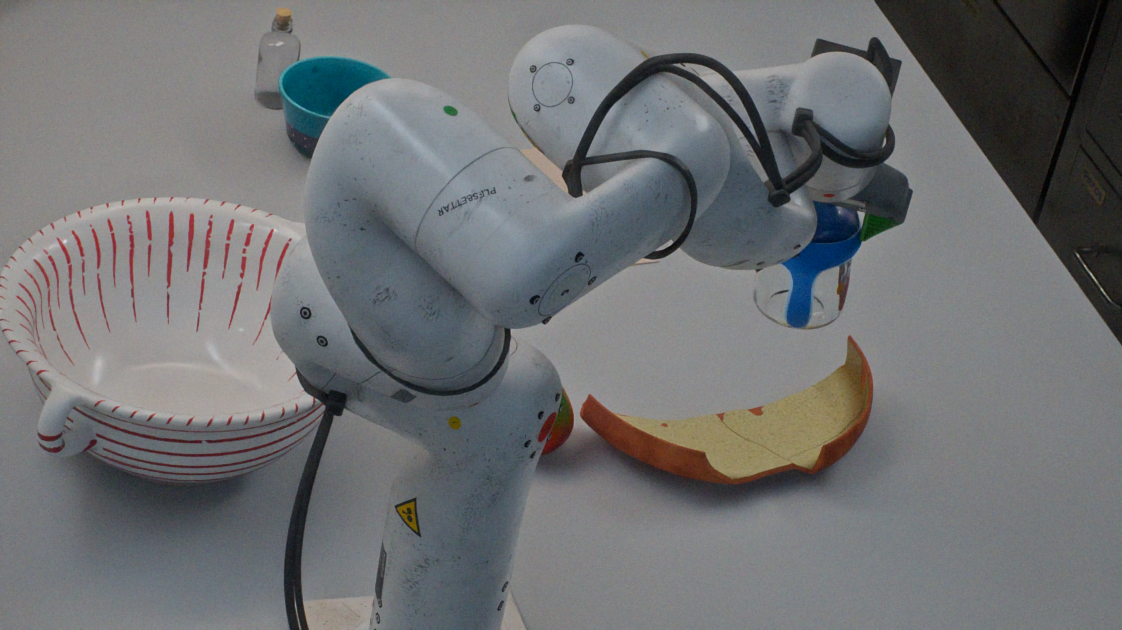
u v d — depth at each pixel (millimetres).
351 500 2160
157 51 2663
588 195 1530
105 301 2218
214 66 2657
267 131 2577
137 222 2210
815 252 2116
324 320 1716
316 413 2100
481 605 1903
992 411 2390
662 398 2332
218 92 2620
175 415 2002
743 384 2366
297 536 1817
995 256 2595
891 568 2194
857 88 1836
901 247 2582
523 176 1529
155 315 2242
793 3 2943
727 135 1730
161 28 2700
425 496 1842
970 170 2716
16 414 2183
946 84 4274
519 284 1508
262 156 2541
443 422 1799
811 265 2120
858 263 2549
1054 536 2260
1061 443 2367
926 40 4335
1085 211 3705
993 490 2298
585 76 1588
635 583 2131
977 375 2431
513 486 1838
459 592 1885
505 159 1535
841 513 2242
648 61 1591
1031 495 2301
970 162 2729
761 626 2113
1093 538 2266
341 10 2783
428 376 1674
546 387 1804
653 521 2196
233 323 2248
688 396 2340
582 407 2266
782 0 2945
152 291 2238
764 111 1840
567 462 2241
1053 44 3935
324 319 1715
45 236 2160
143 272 2230
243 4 2762
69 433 2047
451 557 1864
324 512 2143
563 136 1593
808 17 2922
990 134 4139
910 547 2220
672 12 2885
